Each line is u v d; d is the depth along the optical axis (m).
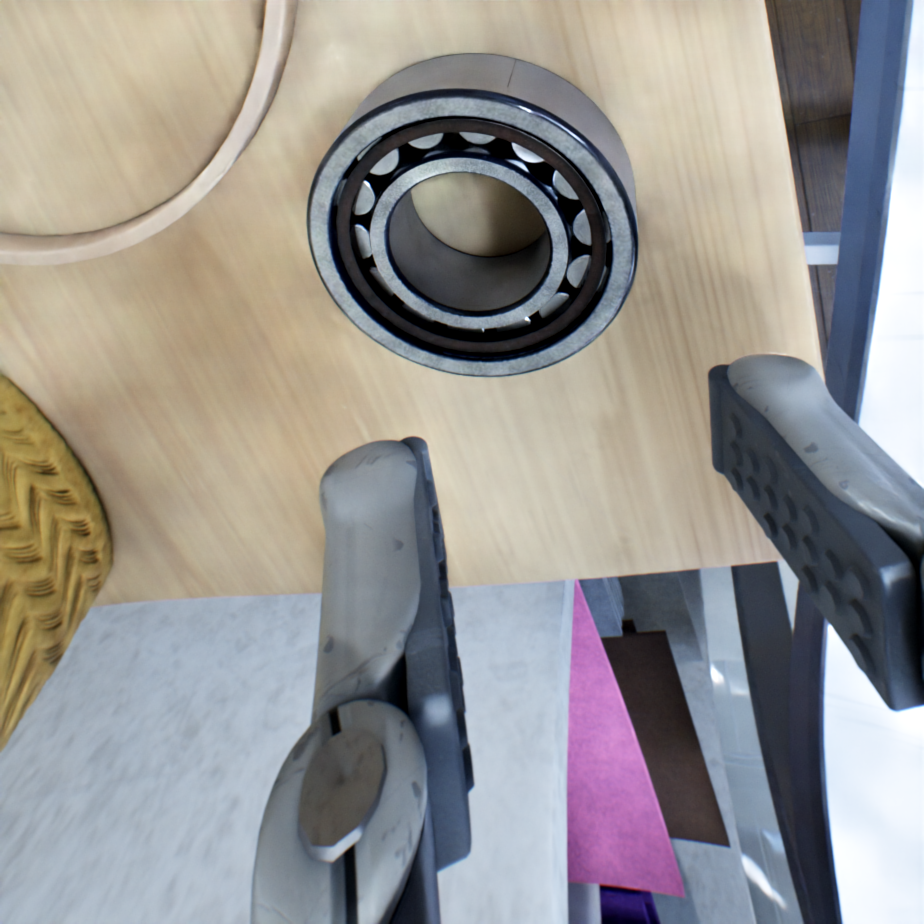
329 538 0.083
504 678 0.258
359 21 0.175
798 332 0.193
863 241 0.263
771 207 0.180
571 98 0.166
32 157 0.201
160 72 0.186
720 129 0.174
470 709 0.252
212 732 0.271
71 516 0.236
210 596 0.269
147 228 0.194
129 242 0.196
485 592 0.291
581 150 0.154
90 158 0.199
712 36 0.166
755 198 0.180
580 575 0.238
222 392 0.226
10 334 0.228
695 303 0.193
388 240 0.170
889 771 0.337
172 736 0.276
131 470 0.246
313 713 0.065
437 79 0.160
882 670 0.072
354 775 0.058
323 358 0.215
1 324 0.227
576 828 0.390
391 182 0.163
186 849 0.250
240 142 0.180
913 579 0.070
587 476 0.220
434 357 0.180
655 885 0.393
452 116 0.158
